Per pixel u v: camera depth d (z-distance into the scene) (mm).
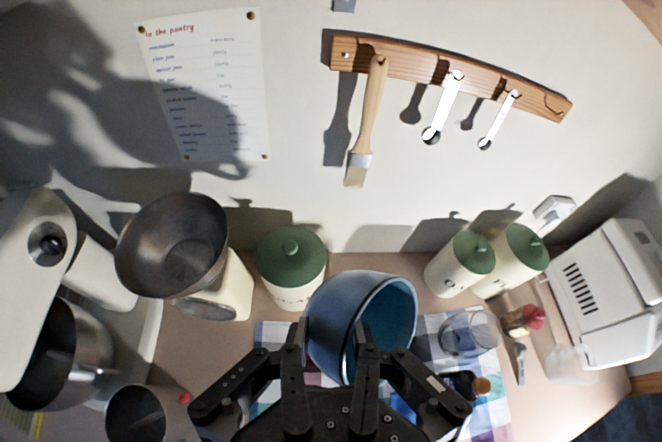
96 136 258
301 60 220
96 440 230
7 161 246
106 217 426
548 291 543
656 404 708
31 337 158
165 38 178
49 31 127
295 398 84
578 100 229
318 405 85
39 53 140
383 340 227
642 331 246
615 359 290
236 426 75
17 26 104
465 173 367
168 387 301
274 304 482
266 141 306
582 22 144
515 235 423
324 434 70
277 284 345
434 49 207
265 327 447
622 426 699
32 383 183
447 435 69
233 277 380
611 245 361
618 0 107
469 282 433
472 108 266
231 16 173
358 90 252
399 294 222
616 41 145
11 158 244
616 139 273
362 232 510
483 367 412
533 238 394
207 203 338
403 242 557
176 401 255
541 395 356
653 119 218
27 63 141
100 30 150
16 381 121
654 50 130
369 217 465
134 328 367
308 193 400
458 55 210
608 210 487
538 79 217
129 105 233
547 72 207
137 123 257
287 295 375
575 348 410
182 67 208
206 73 219
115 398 224
